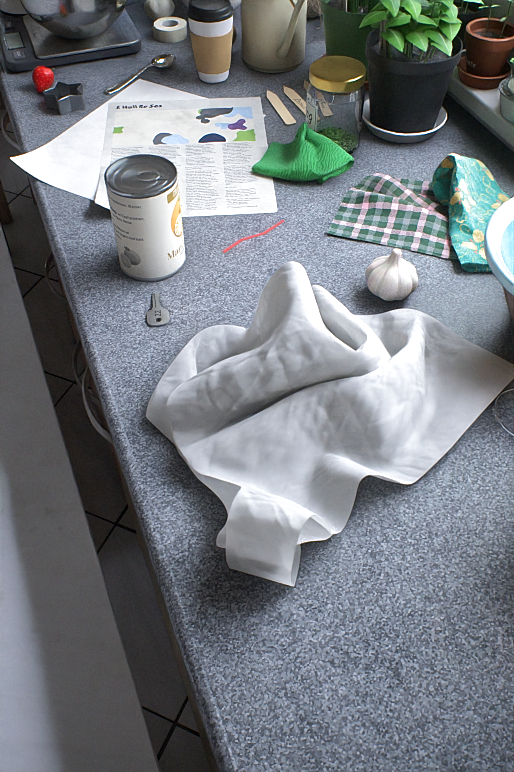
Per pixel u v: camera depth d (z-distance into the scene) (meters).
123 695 0.657
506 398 0.694
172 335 0.750
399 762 0.487
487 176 0.914
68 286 0.802
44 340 1.961
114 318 0.767
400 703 0.512
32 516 0.778
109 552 1.548
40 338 1.966
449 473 0.638
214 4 1.032
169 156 0.967
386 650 0.536
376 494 0.624
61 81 1.105
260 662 0.531
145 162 0.766
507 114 0.934
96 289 0.796
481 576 0.574
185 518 0.609
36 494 0.796
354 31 1.013
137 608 1.466
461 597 0.563
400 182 0.926
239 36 1.205
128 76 1.115
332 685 0.520
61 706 0.650
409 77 0.913
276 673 0.525
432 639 0.541
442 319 0.765
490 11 0.958
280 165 0.932
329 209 0.891
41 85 1.067
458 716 0.506
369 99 0.991
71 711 0.648
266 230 0.863
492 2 1.011
